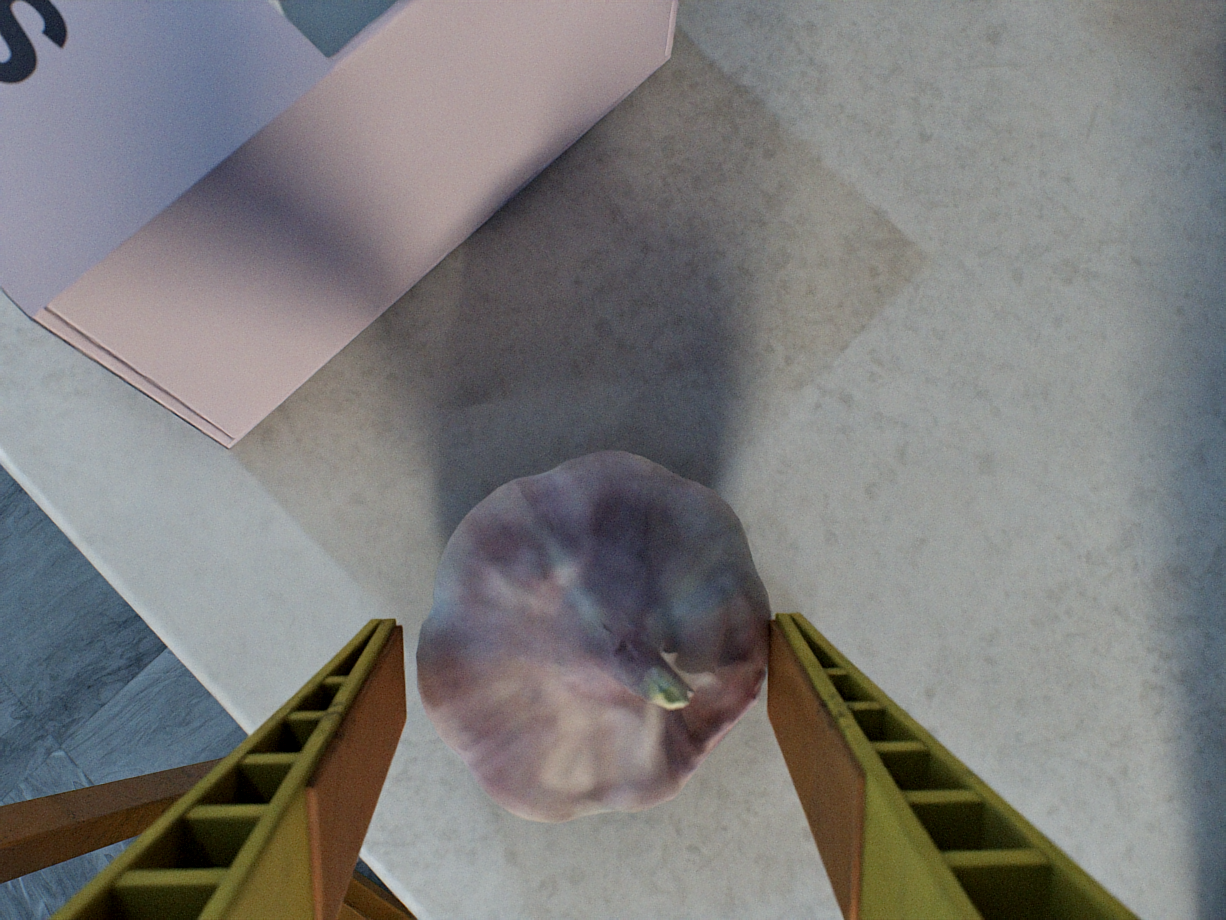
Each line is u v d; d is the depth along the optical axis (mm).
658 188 203
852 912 110
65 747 930
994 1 215
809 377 196
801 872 177
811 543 189
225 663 180
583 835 176
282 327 168
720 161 205
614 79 196
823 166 206
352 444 189
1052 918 89
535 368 194
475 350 194
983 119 209
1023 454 194
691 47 210
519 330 195
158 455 187
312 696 127
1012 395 197
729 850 177
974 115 209
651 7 184
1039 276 202
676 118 206
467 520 158
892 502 191
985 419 196
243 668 180
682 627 144
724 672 147
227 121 126
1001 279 202
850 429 194
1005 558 190
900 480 192
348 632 182
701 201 203
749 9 212
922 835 93
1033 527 191
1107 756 183
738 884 176
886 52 212
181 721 939
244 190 133
